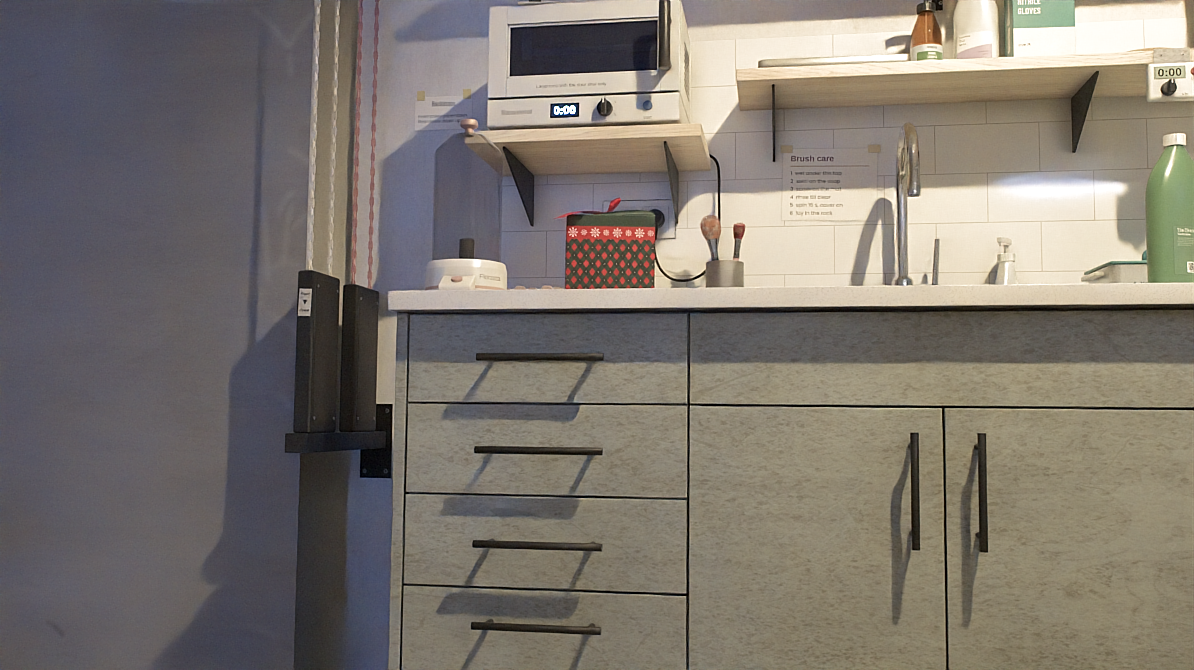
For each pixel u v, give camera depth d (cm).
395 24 242.1
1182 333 155.5
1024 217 215.6
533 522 169.0
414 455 173.1
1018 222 215.8
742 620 162.6
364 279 238.6
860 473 161.4
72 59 225.7
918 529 155.3
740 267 209.5
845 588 160.5
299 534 236.4
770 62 207.9
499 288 183.5
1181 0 214.6
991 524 157.8
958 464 159.2
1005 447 158.3
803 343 164.3
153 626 212.9
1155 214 166.1
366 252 239.0
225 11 220.7
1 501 220.3
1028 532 156.8
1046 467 157.1
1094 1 217.4
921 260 218.3
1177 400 154.9
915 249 218.7
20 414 221.2
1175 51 193.5
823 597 160.9
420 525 172.0
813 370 163.7
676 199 223.2
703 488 165.1
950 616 157.7
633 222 184.1
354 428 218.6
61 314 221.5
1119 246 212.2
